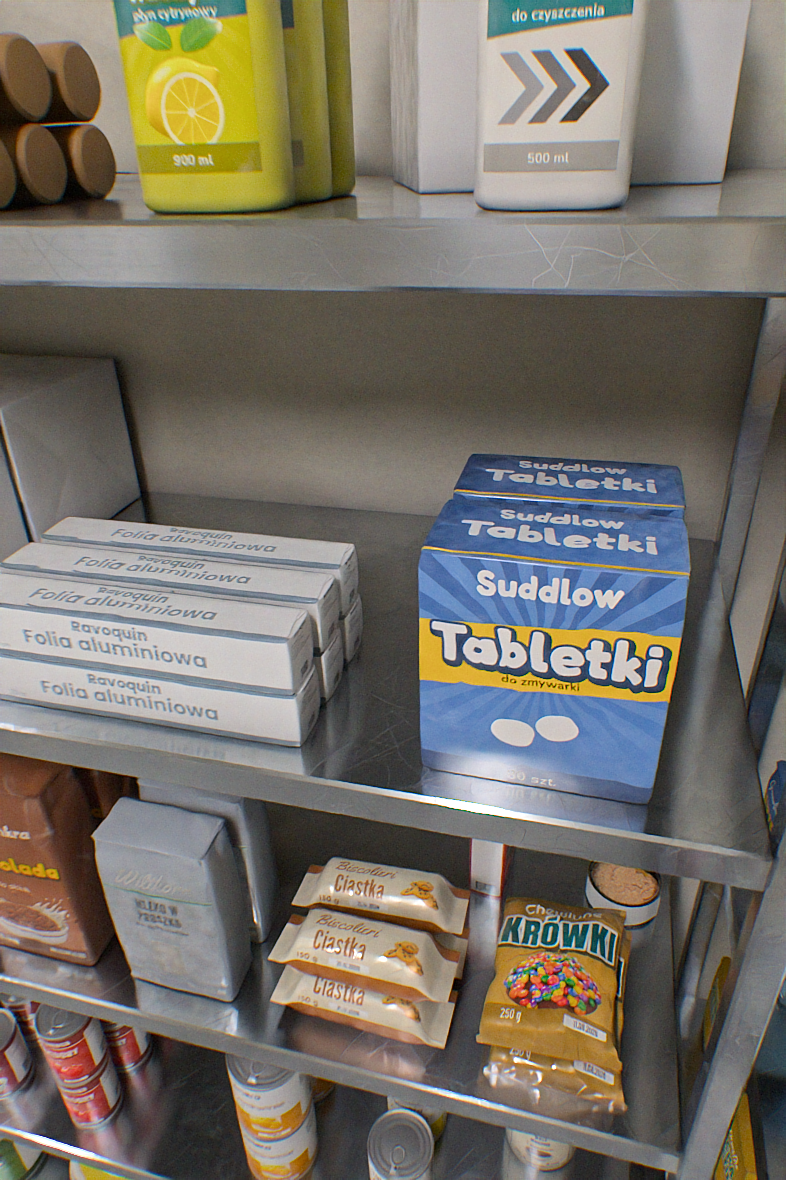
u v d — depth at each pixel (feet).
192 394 3.432
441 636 1.810
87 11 2.796
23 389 2.933
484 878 3.176
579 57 1.208
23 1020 3.928
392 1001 2.645
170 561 2.325
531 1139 3.404
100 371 3.248
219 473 3.594
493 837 1.936
